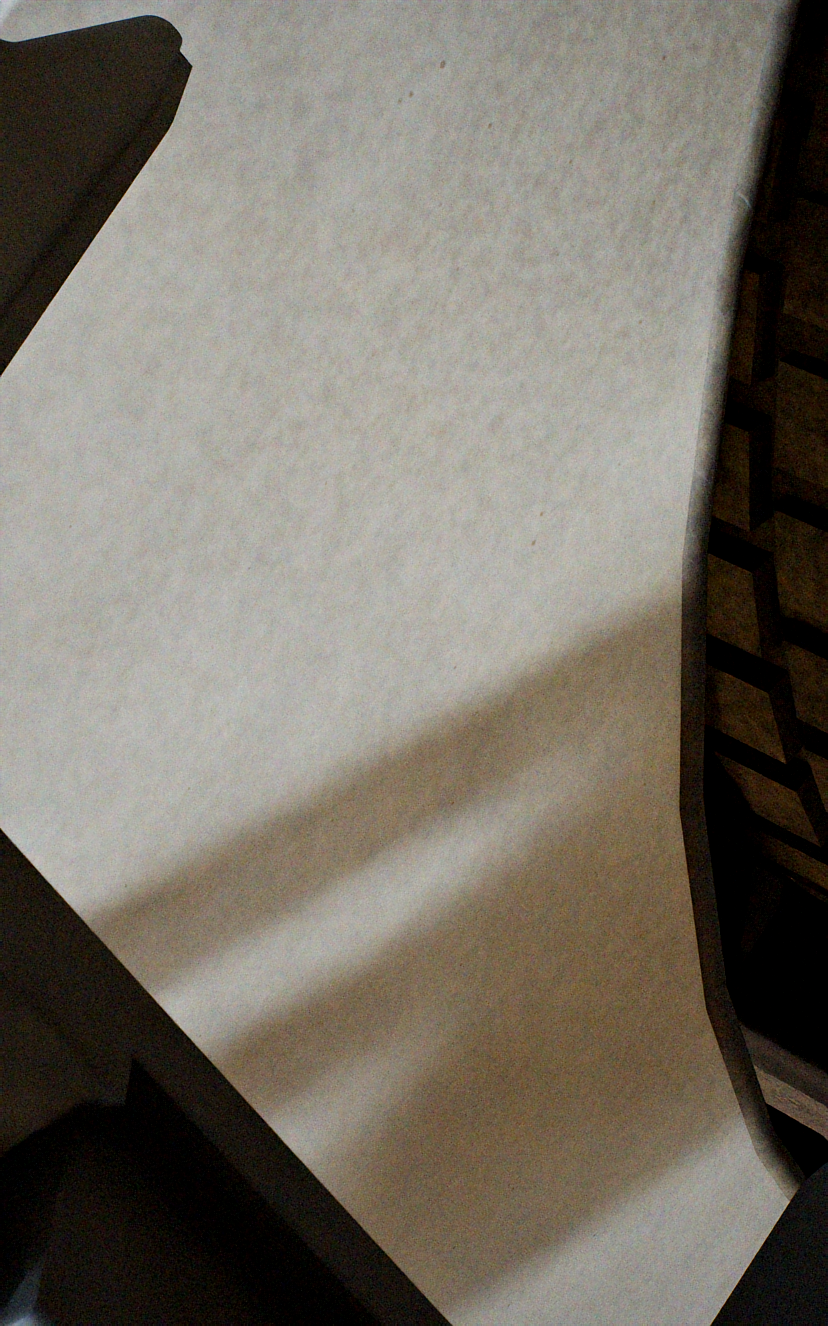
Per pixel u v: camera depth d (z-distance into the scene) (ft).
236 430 2.324
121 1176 0.208
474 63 2.355
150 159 2.154
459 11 2.320
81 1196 0.201
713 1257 3.383
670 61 2.525
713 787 3.774
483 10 2.339
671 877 3.009
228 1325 0.208
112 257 2.164
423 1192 2.910
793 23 2.608
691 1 2.514
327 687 2.518
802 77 3.091
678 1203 3.277
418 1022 2.795
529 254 2.490
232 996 2.585
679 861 3.008
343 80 2.260
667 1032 3.119
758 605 3.380
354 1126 2.786
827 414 3.161
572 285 2.545
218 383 2.290
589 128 2.483
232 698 2.439
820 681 3.392
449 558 2.567
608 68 2.471
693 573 2.820
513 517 2.608
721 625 3.446
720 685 3.532
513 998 2.891
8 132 0.331
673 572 2.810
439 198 2.386
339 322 2.359
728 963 6.633
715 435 2.758
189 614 2.365
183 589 2.350
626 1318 3.295
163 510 2.301
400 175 2.344
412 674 2.592
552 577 2.680
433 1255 2.967
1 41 0.354
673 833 2.981
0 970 0.200
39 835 2.340
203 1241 0.214
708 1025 3.173
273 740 2.495
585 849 2.881
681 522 2.789
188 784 2.441
